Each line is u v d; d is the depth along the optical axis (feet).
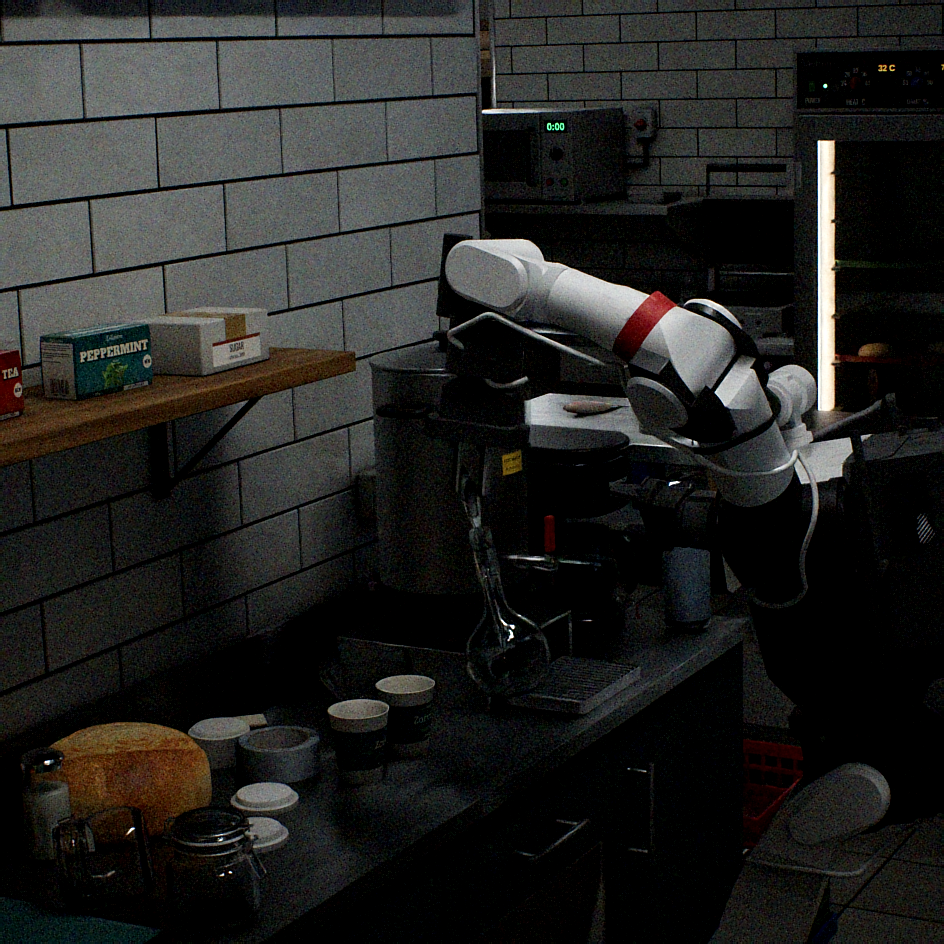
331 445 10.701
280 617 10.403
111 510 9.162
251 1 9.791
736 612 22.282
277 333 10.197
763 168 22.715
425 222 11.372
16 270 8.493
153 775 8.277
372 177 10.857
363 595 10.980
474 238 11.865
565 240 25.053
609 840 9.979
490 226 24.699
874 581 8.161
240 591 10.079
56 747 8.477
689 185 24.103
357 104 10.675
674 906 10.684
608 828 9.878
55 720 8.874
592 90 24.475
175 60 9.315
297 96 10.190
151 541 9.430
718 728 11.033
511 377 7.590
